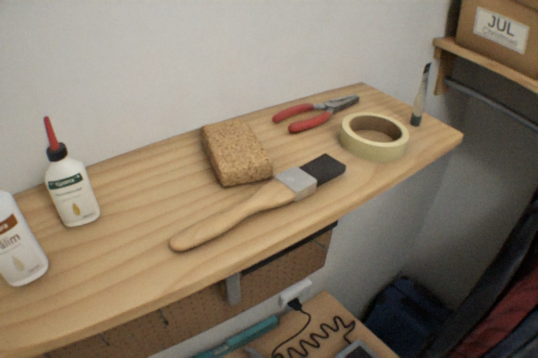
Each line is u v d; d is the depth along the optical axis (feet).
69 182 1.014
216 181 1.349
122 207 1.215
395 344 4.868
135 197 1.262
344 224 3.152
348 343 3.098
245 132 1.469
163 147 1.537
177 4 1.283
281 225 1.165
